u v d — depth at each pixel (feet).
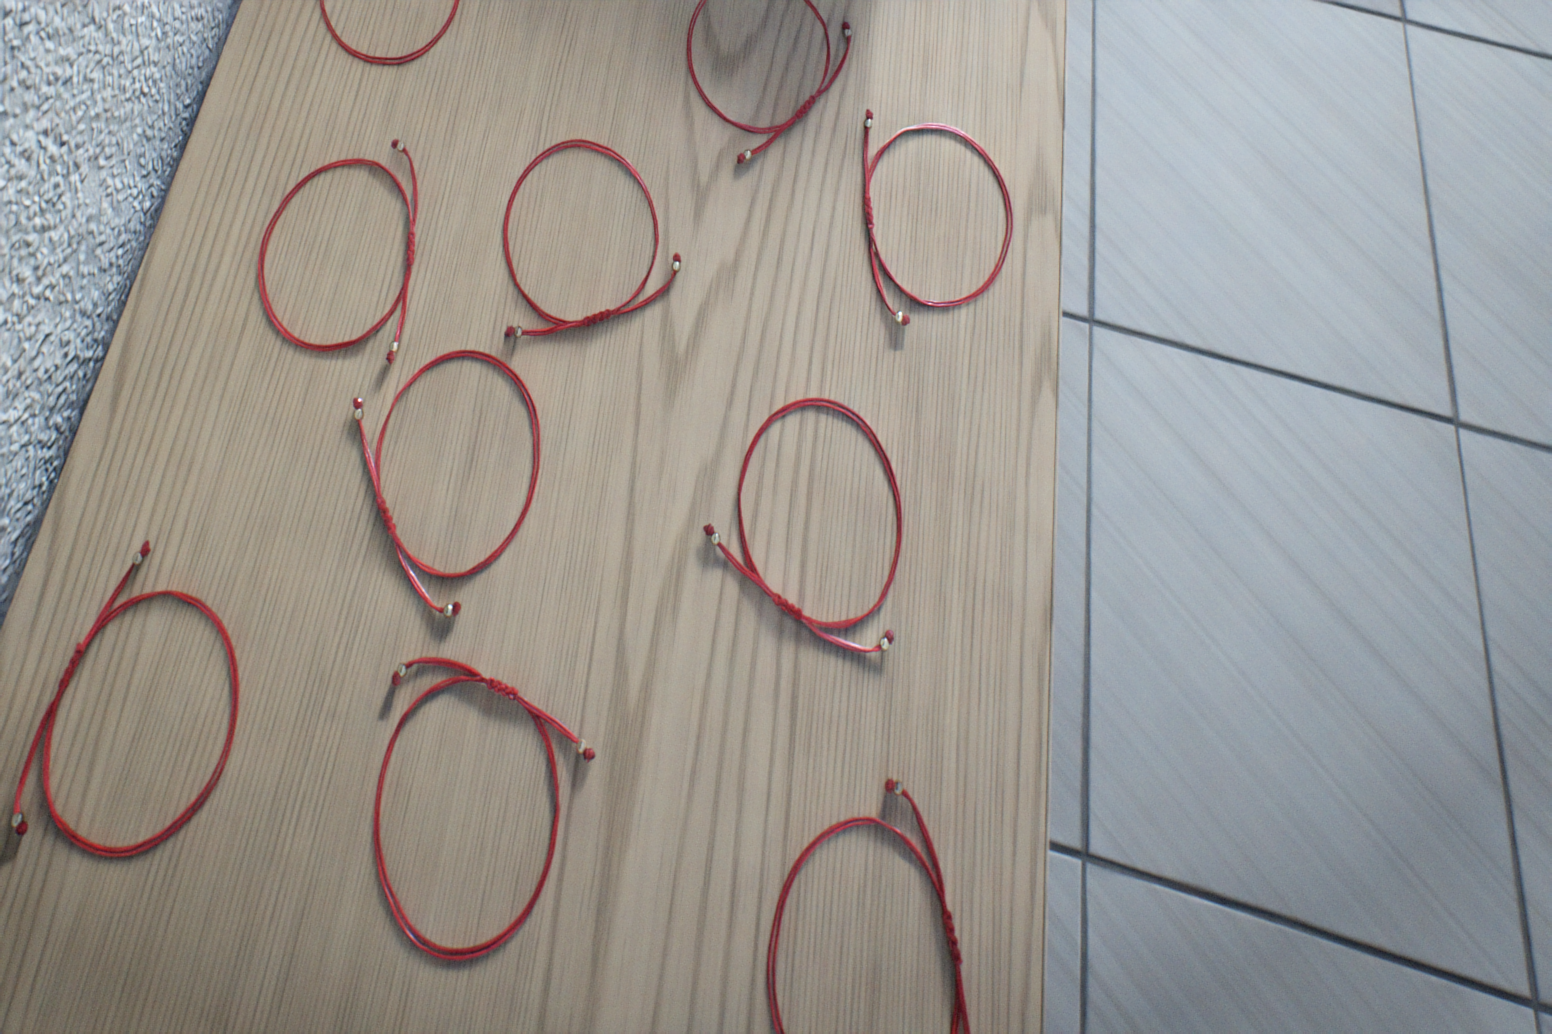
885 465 1.341
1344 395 2.871
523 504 1.312
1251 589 2.662
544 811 1.181
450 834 1.169
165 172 1.541
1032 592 1.288
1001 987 1.129
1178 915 2.380
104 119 1.375
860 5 1.615
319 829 1.167
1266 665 2.593
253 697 1.217
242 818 1.169
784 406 1.367
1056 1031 2.290
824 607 1.275
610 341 1.397
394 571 1.276
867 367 1.394
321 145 1.495
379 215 1.457
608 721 1.219
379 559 1.281
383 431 1.337
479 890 1.149
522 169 1.491
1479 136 3.199
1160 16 3.335
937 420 1.369
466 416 1.352
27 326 1.283
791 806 1.190
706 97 1.540
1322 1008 2.321
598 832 1.175
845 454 1.348
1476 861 2.441
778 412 1.364
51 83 1.260
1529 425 2.851
